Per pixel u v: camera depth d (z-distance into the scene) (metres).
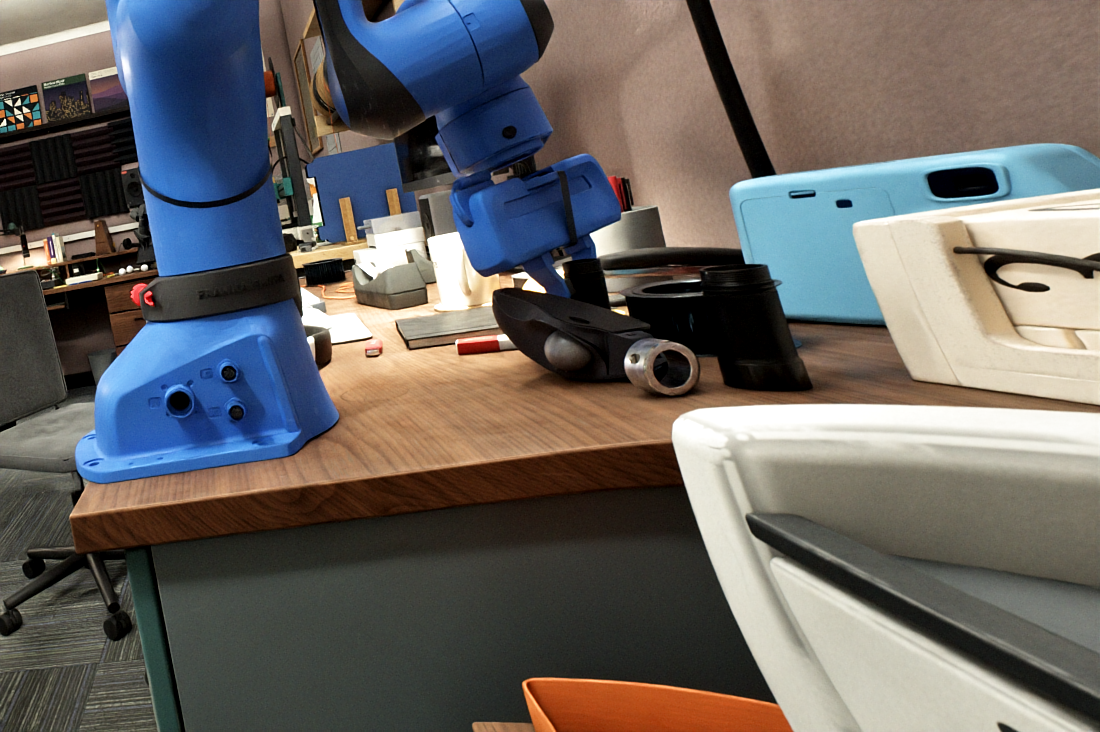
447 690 0.467
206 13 0.495
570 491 0.444
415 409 0.582
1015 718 0.197
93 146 4.985
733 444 0.239
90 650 1.695
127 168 4.968
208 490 0.488
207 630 0.489
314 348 0.788
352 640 0.475
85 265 5.027
